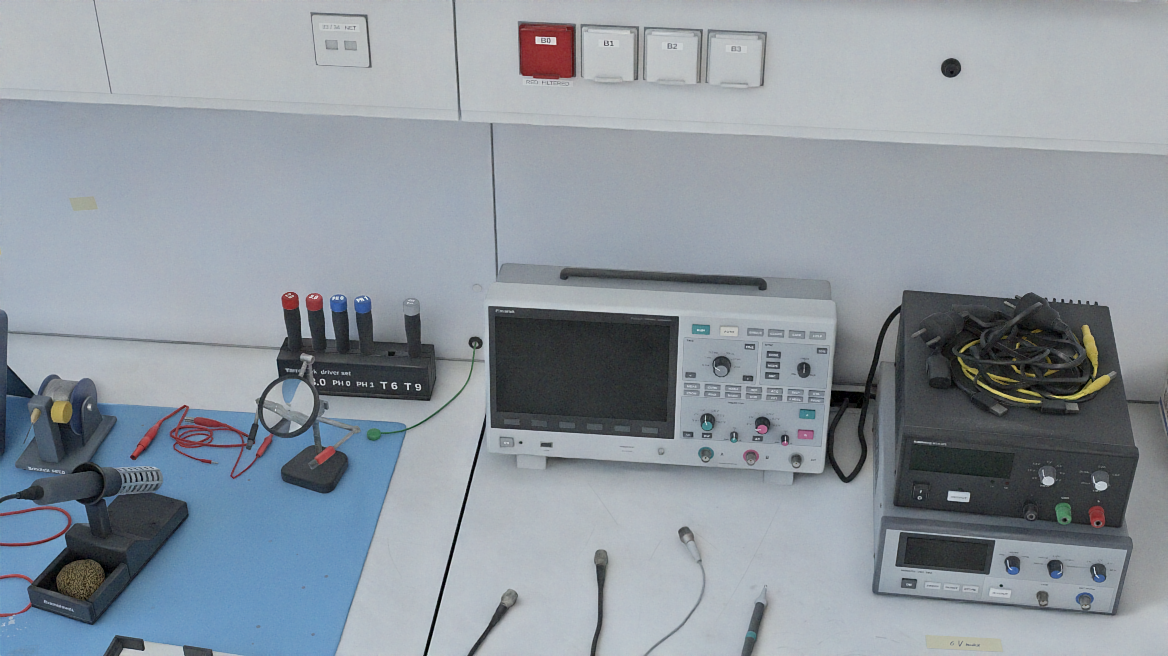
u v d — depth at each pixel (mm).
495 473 1880
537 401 1830
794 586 1728
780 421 1811
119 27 1643
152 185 1961
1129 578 1736
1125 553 1634
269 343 2077
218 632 1673
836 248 1908
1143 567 1750
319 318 1955
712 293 1808
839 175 1854
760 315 1757
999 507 1648
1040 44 1548
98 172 1959
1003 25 1541
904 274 1918
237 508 1829
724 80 1595
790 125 1624
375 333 2050
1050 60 1556
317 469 1862
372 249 1979
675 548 1776
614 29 1580
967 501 1647
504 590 1724
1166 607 1701
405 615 1695
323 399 1995
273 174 1934
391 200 1937
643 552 1771
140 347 2085
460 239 1957
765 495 1847
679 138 1849
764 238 1911
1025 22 1537
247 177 1940
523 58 1605
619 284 1825
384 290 2011
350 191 1936
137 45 1652
